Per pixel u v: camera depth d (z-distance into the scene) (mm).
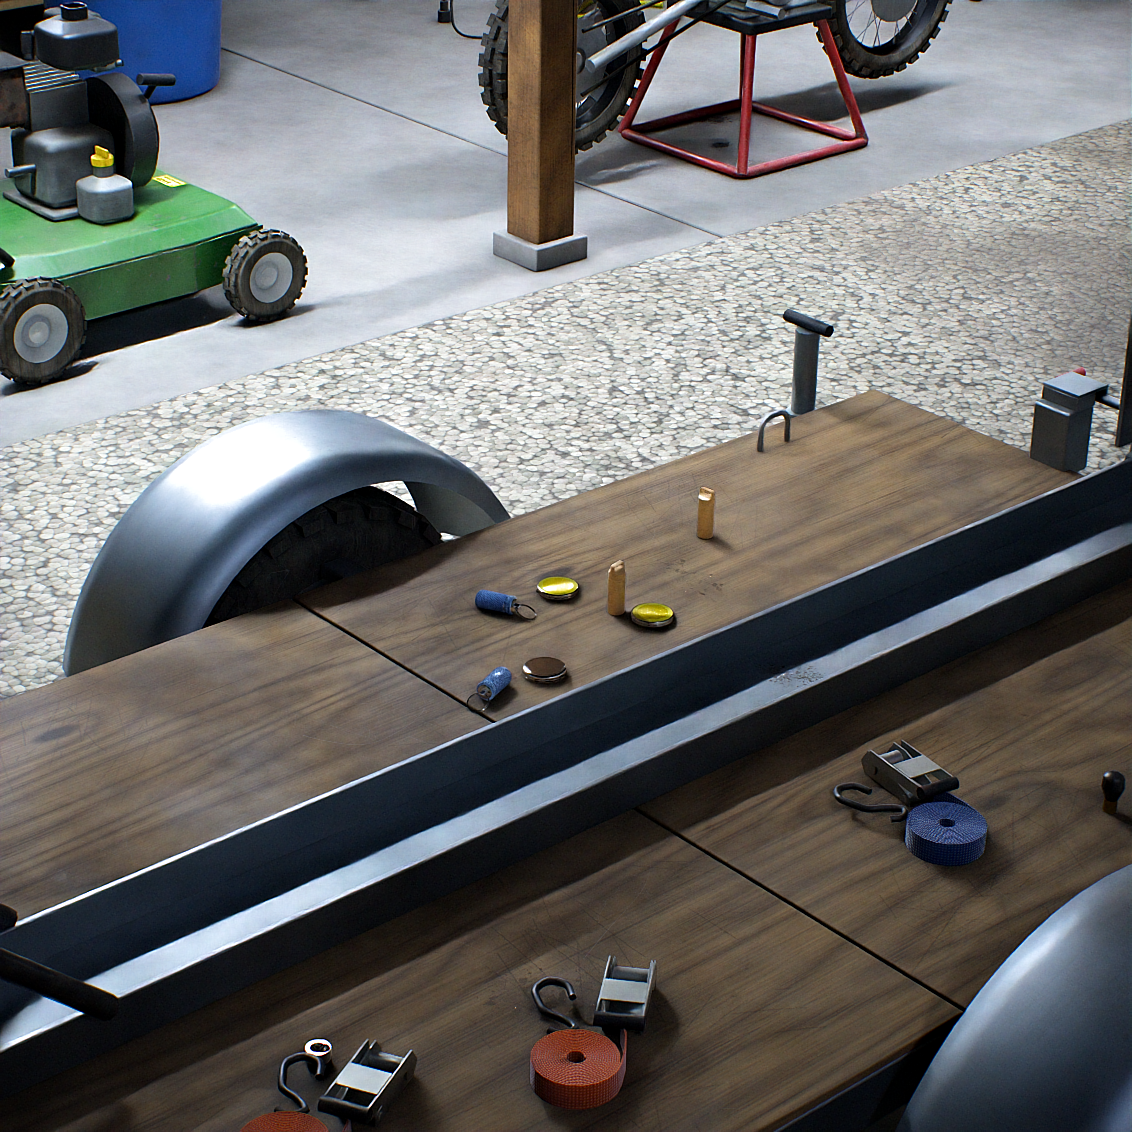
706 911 2431
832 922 2418
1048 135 6076
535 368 4732
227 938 2372
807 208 5569
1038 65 6618
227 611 3047
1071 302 5085
